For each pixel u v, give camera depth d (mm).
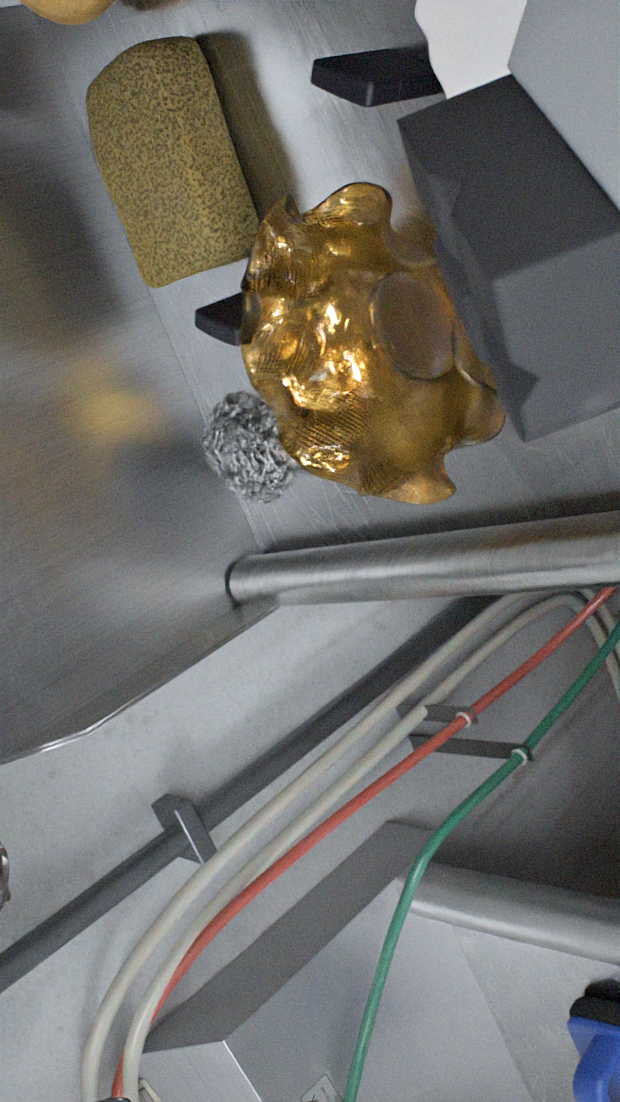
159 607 669
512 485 540
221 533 710
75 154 662
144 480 673
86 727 576
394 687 860
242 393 628
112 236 676
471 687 925
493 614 902
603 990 677
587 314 55
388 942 693
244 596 696
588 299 54
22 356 622
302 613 803
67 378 642
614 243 51
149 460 677
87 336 655
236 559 716
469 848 900
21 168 634
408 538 584
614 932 593
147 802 689
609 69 51
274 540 713
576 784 1016
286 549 707
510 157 57
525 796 960
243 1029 637
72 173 660
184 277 596
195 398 706
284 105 533
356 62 441
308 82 515
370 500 624
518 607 984
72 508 634
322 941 698
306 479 659
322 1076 673
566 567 484
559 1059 759
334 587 620
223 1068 632
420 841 781
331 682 814
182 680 721
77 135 665
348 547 621
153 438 681
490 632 952
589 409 62
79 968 636
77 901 616
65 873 640
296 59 513
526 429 62
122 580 653
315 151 533
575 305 54
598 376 59
